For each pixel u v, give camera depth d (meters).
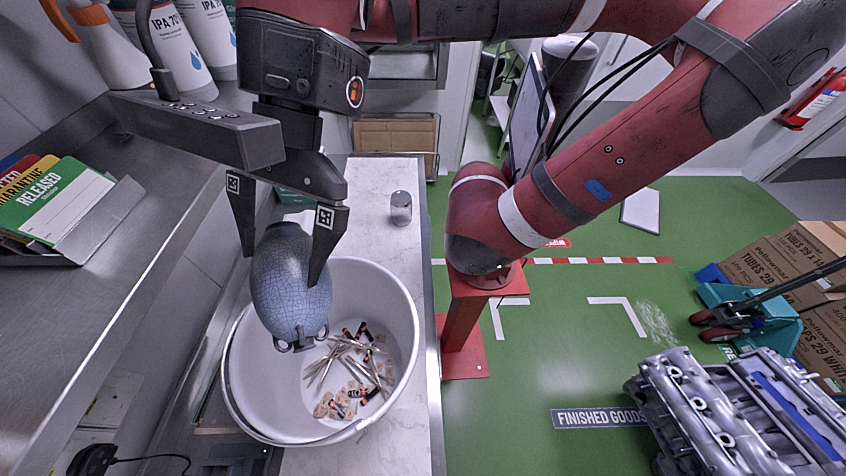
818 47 0.210
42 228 0.286
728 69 0.228
